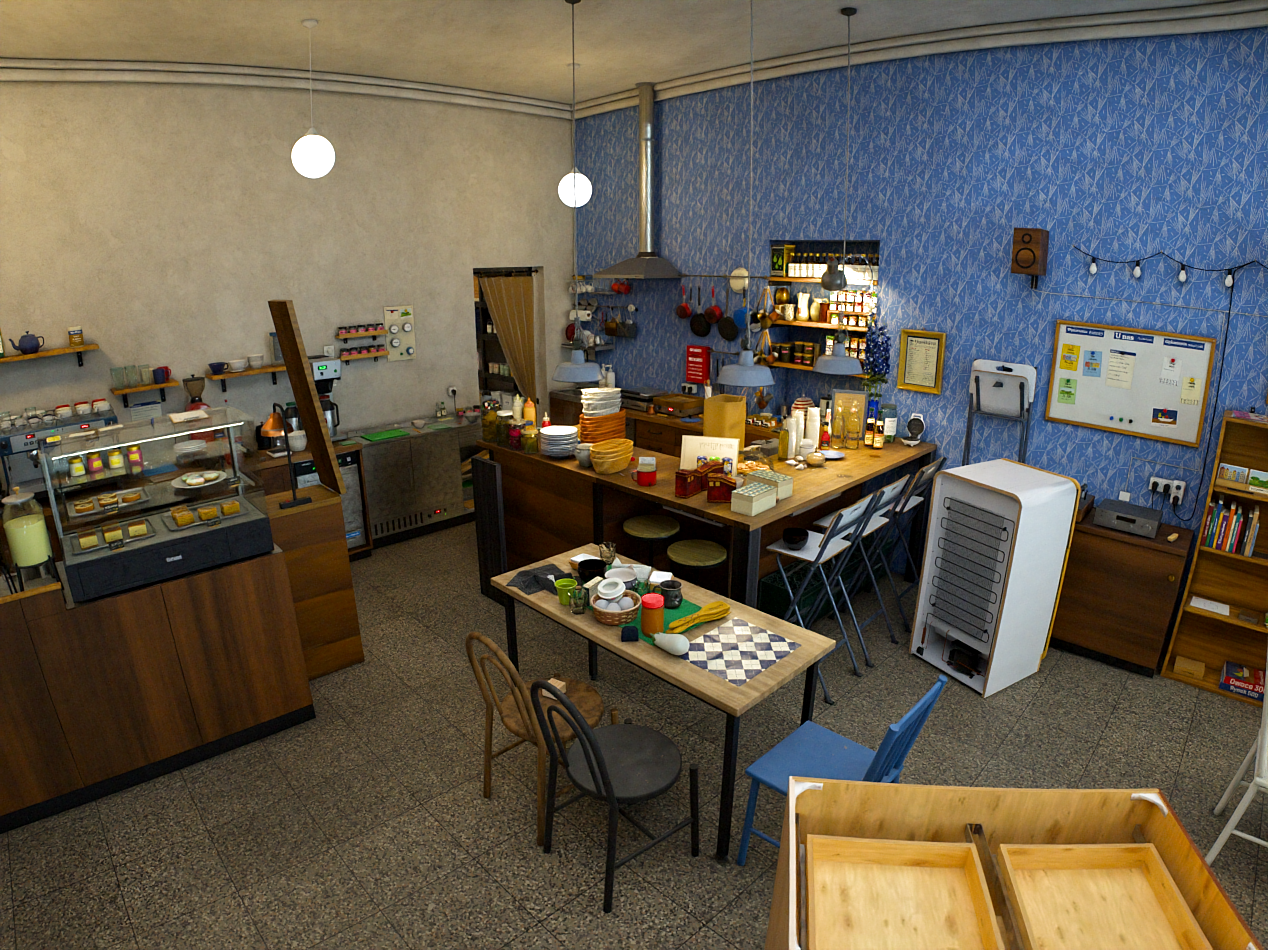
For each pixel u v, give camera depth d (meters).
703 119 5.310
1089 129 3.406
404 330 5.657
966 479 3.391
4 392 3.759
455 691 3.597
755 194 5.135
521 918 2.246
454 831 2.643
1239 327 3.079
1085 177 3.494
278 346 5.000
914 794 1.653
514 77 5.184
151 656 2.713
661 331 6.126
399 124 5.238
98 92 3.732
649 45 4.423
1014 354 4.038
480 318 7.589
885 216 4.446
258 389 4.963
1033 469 3.530
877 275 4.598
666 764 2.395
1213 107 2.908
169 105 4.064
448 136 5.551
